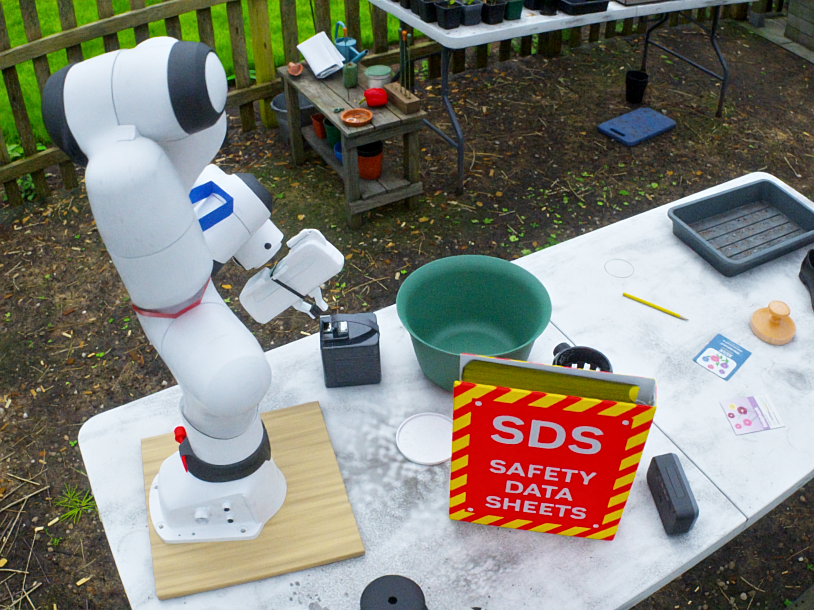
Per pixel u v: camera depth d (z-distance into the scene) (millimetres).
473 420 1015
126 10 5288
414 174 3050
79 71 777
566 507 1101
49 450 2206
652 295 1582
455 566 1116
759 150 3577
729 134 3691
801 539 1924
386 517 1185
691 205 1752
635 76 3932
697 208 1767
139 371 2475
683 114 3848
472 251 2938
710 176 3370
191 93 770
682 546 1124
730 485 1207
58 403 2357
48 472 2144
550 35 4353
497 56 4375
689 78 4212
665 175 3364
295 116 3293
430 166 3424
